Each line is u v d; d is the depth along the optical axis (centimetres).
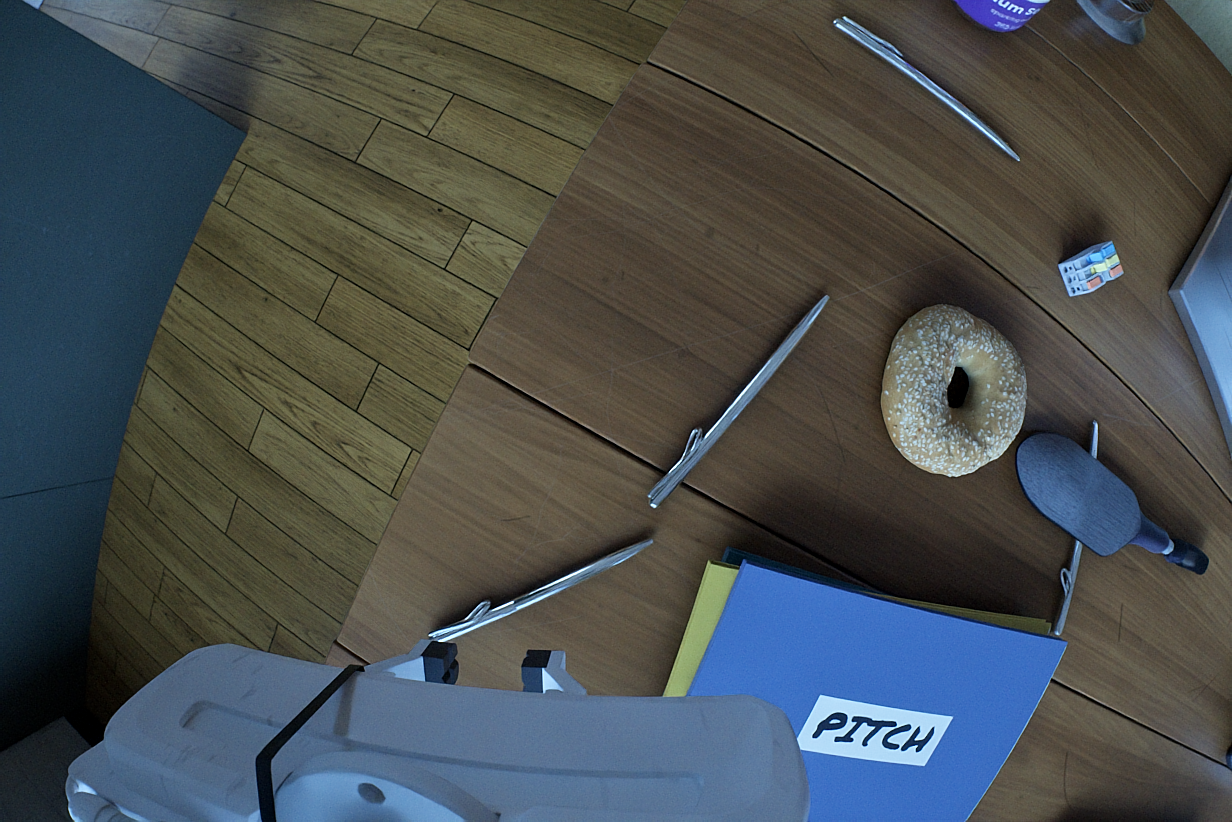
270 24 104.5
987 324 24.1
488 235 102.3
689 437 26.6
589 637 27.5
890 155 25.7
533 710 14.1
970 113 24.6
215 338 107.1
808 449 26.5
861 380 26.2
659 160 26.6
